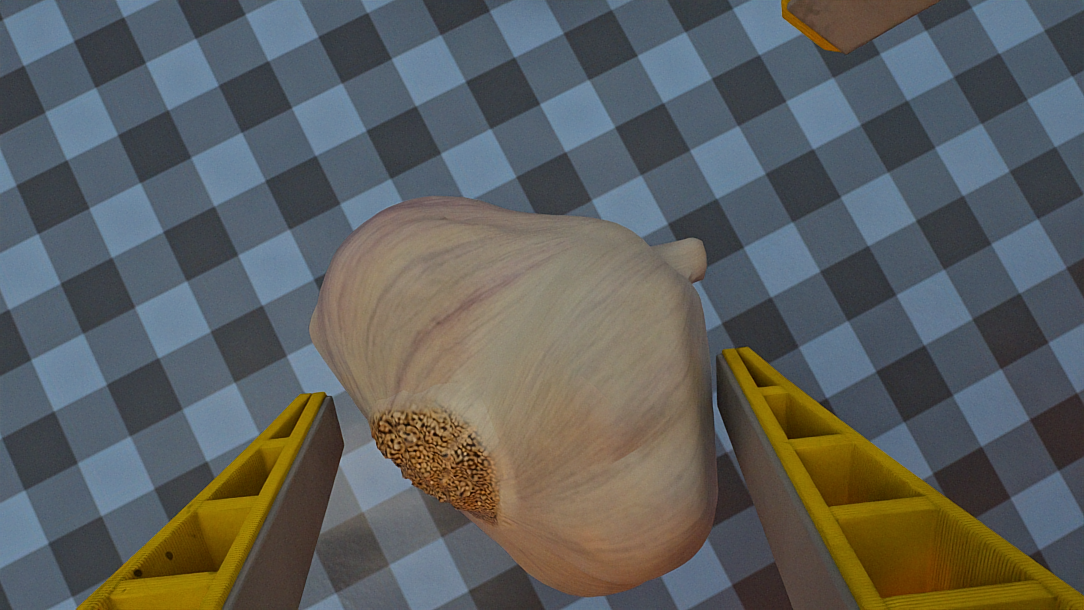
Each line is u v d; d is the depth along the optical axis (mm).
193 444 323
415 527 320
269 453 111
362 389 117
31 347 326
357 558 319
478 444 108
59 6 342
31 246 331
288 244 332
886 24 89
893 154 340
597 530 102
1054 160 340
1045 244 336
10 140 335
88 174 334
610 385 98
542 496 107
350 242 114
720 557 320
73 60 340
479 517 121
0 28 341
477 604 317
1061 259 336
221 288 330
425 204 118
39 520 318
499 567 319
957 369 330
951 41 345
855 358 330
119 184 334
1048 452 327
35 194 333
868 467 96
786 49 344
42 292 329
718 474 324
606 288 106
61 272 330
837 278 333
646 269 111
